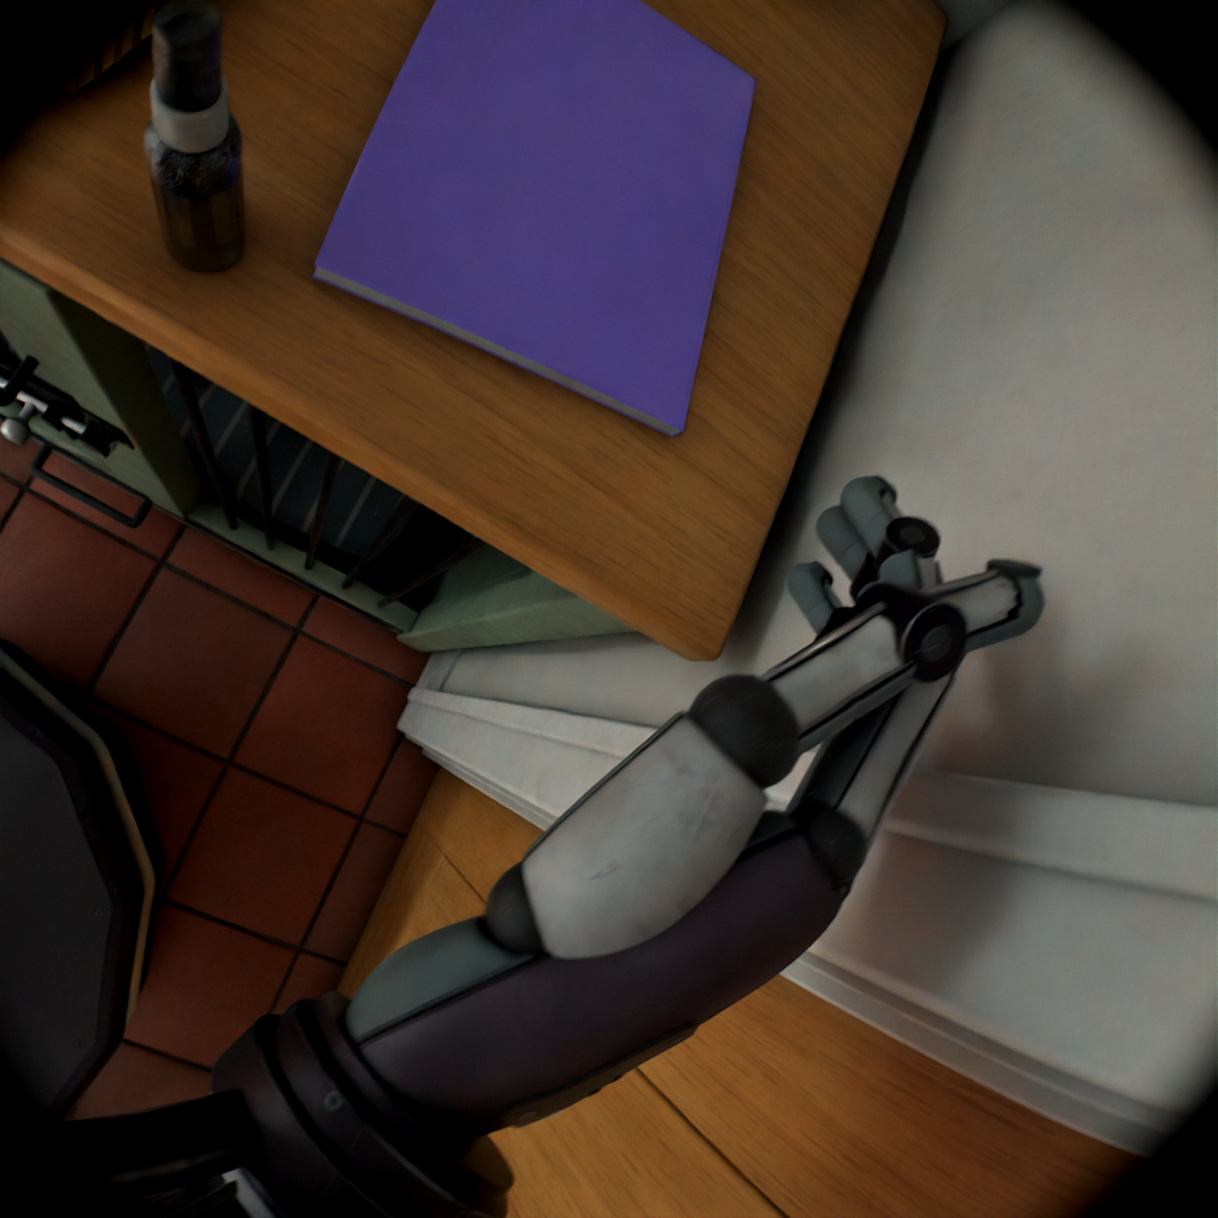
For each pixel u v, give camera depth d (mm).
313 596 942
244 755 888
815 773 138
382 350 262
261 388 243
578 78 299
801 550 352
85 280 215
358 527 863
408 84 261
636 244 306
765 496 344
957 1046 199
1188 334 207
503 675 703
